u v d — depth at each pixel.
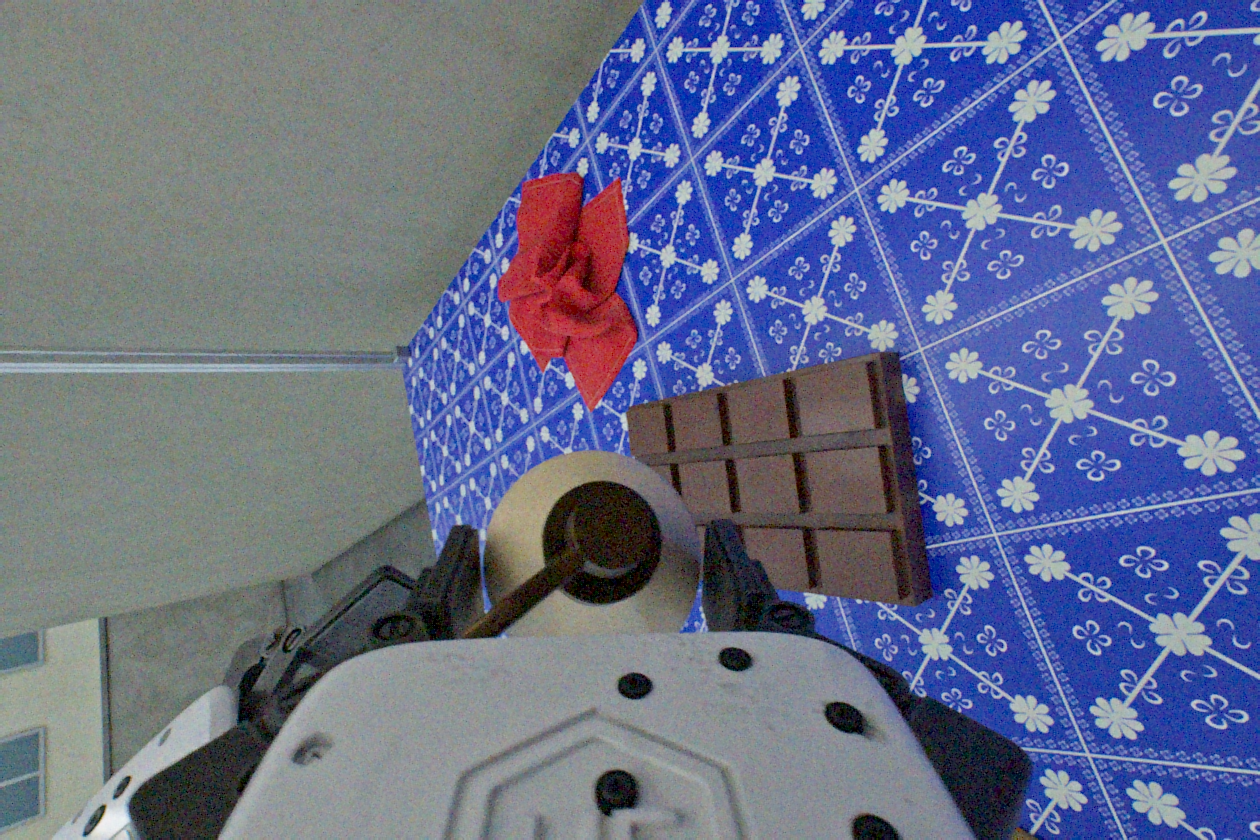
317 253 1.001
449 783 0.079
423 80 0.722
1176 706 0.319
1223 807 0.310
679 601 0.175
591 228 0.687
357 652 0.132
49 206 0.777
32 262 0.868
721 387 0.515
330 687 0.096
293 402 1.615
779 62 0.479
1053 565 0.356
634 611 0.166
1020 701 0.375
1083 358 0.338
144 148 0.724
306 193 0.858
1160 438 0.316
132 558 3.171
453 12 0.648
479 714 0.090
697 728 0.087
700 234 0.559
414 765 0.082
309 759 0.086
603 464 0.185
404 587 0.214
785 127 0.479
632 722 0.089
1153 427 0.317
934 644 0.413
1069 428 0.345
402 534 4.004
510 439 0.880
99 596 4.198
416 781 0.079
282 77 0.674
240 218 0.876
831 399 0.422
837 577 0.428
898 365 0.416
